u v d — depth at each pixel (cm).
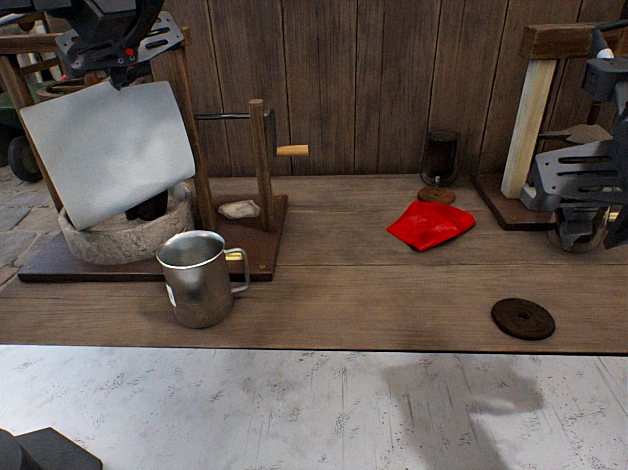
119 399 51.0
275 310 65.4
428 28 90.2
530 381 50.4
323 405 49.0
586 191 34.6
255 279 71.5
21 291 72.7
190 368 54.6
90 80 69.2
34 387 53.2
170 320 64.6
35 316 66.9
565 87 94.8
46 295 71.4
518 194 88.0
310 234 84.3
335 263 75.4
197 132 73.5
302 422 47.2
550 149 102.6
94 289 72.2
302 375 52.8
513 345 57.1
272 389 51.2
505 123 99.9
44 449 44.9
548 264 72.4
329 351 56.0
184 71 67.4
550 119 99.1
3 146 349.7
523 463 42.2
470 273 71.0
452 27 89.8
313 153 106.8
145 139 67.4
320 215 90.8
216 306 61.4
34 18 380.1
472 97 97.2
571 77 93.7
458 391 49.7
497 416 46.7
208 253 65.7
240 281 72.0
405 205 92.8
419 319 62.2
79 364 56.1
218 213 89.5
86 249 74.0
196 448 45.2
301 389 51.0
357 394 50.0
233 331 61.9
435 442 44.5
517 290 66.8
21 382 54.0
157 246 76.1
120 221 83.3
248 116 71.3
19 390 52.9
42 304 69.4
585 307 62.7
